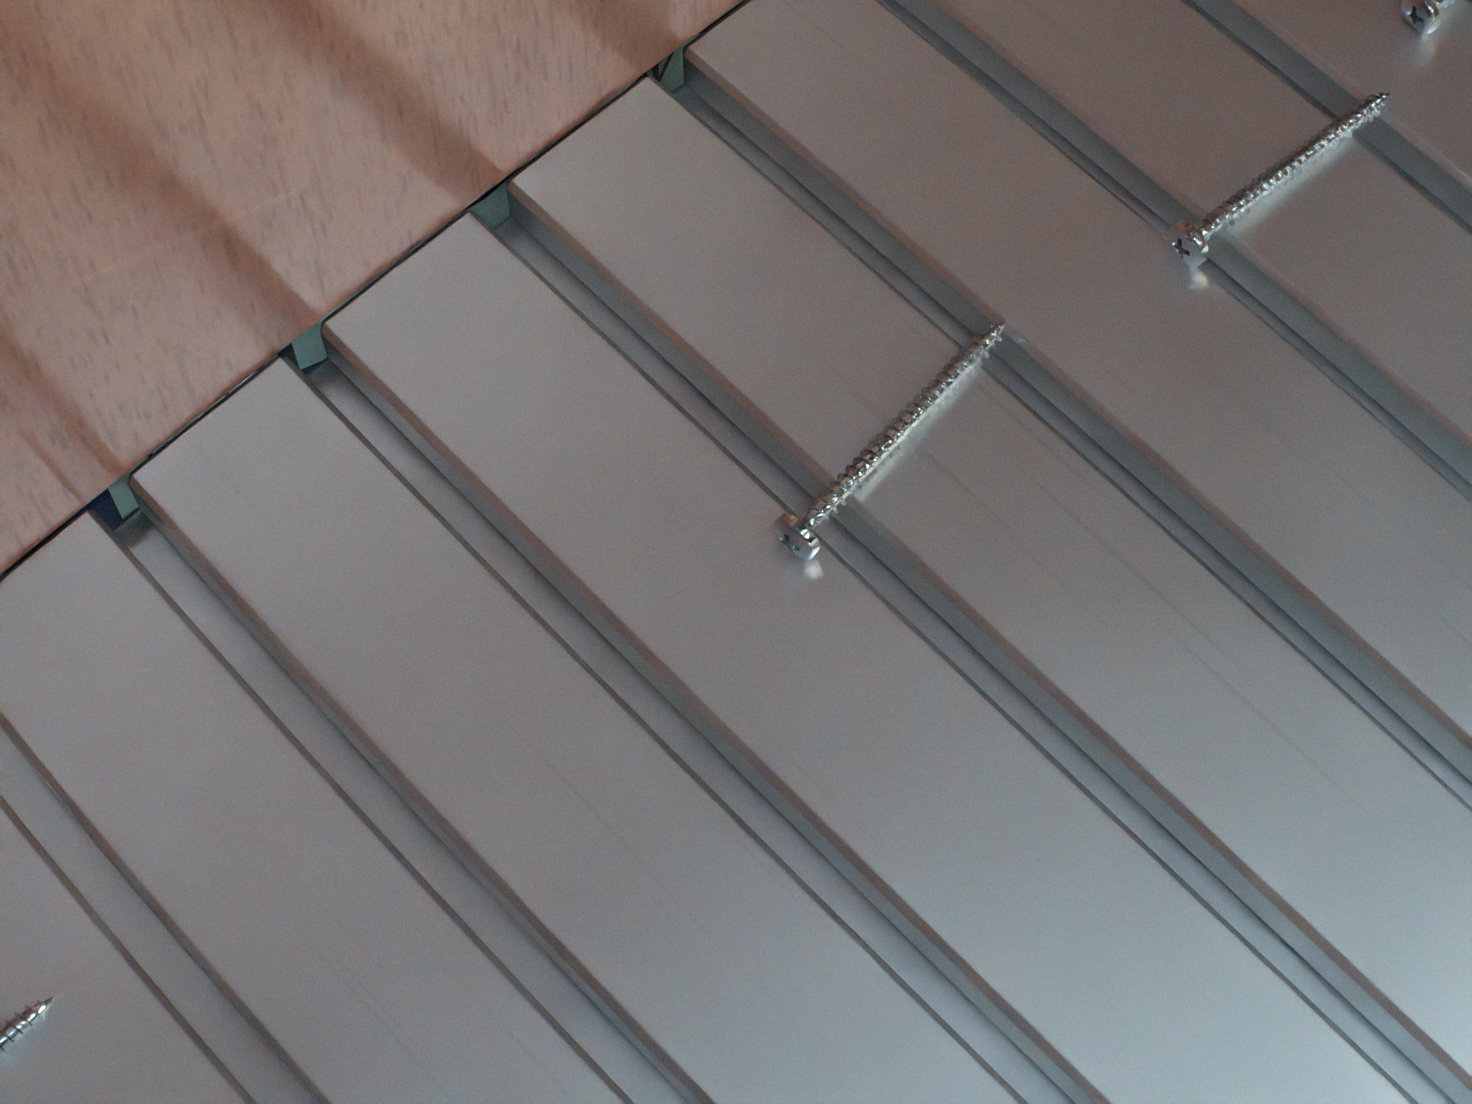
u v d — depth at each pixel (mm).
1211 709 434
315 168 434
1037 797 427
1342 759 429
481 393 463
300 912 418
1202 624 441
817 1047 407
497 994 411
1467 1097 406
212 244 426
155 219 409
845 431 459
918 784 428
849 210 487
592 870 421
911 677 437
